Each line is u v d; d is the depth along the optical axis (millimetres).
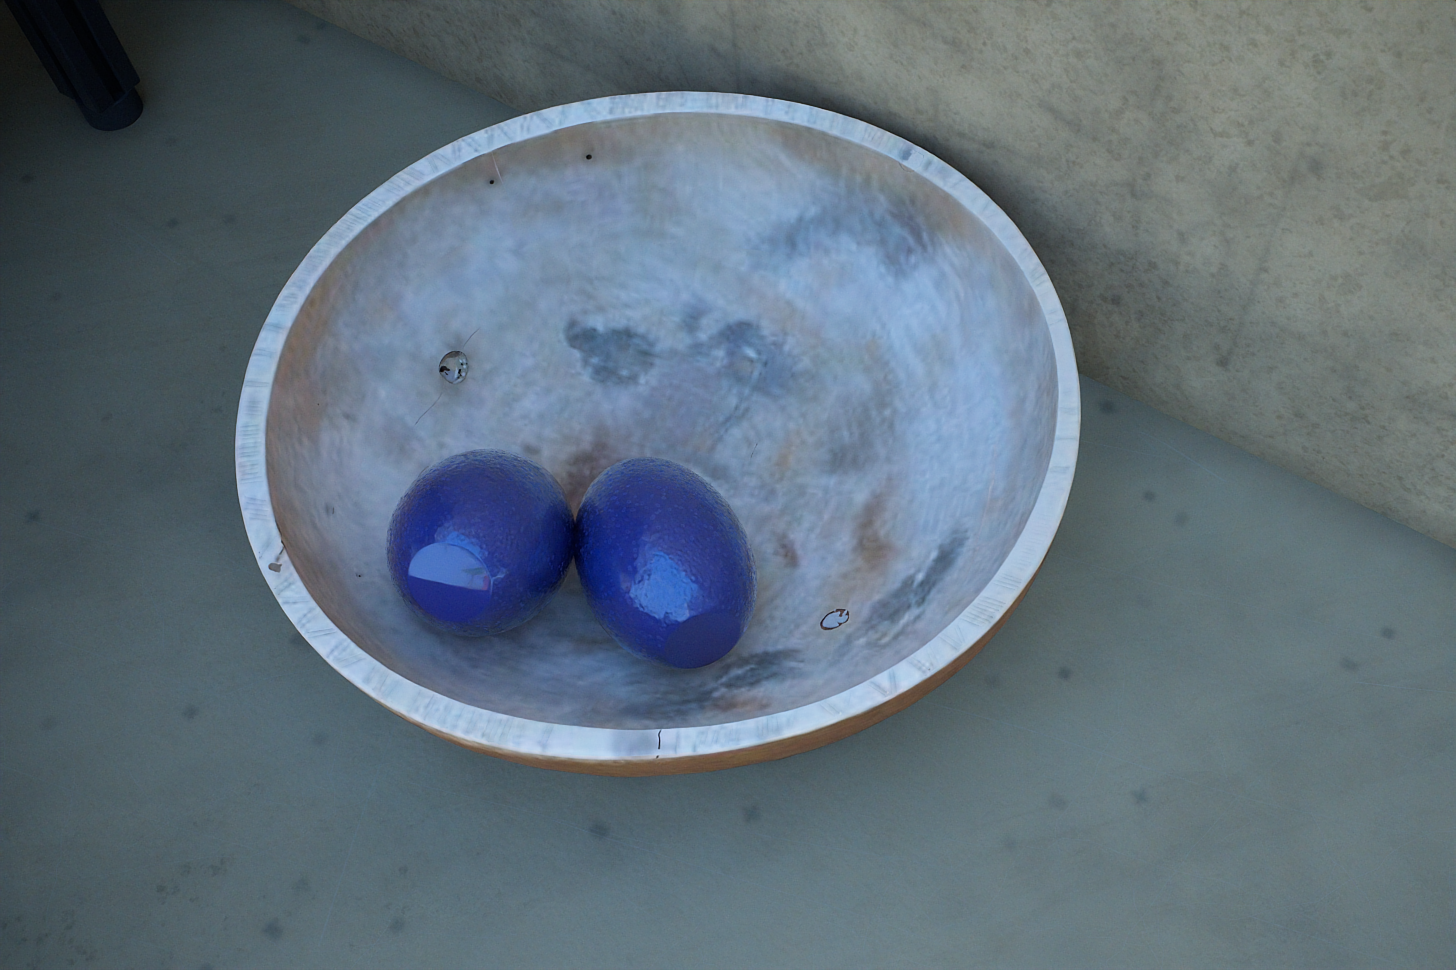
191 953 744
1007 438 811
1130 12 691
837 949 753
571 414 865
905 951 753
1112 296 851
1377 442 833
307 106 1009
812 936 755
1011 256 786
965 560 789
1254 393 854
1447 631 845
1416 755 809
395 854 770
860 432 860
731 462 861
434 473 722
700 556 723
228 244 952
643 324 883
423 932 751
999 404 822
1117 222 803
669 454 863
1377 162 686
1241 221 757
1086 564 859
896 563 813
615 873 768
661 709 760
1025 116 776
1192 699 821
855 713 661
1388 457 838
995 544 777
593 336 878
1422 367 771
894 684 667
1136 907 766
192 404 895
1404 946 760
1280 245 756
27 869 761
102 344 914
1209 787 798
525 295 865
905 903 764
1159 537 869
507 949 748
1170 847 782
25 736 795
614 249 876
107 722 799
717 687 775
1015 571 695
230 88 1015
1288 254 758
